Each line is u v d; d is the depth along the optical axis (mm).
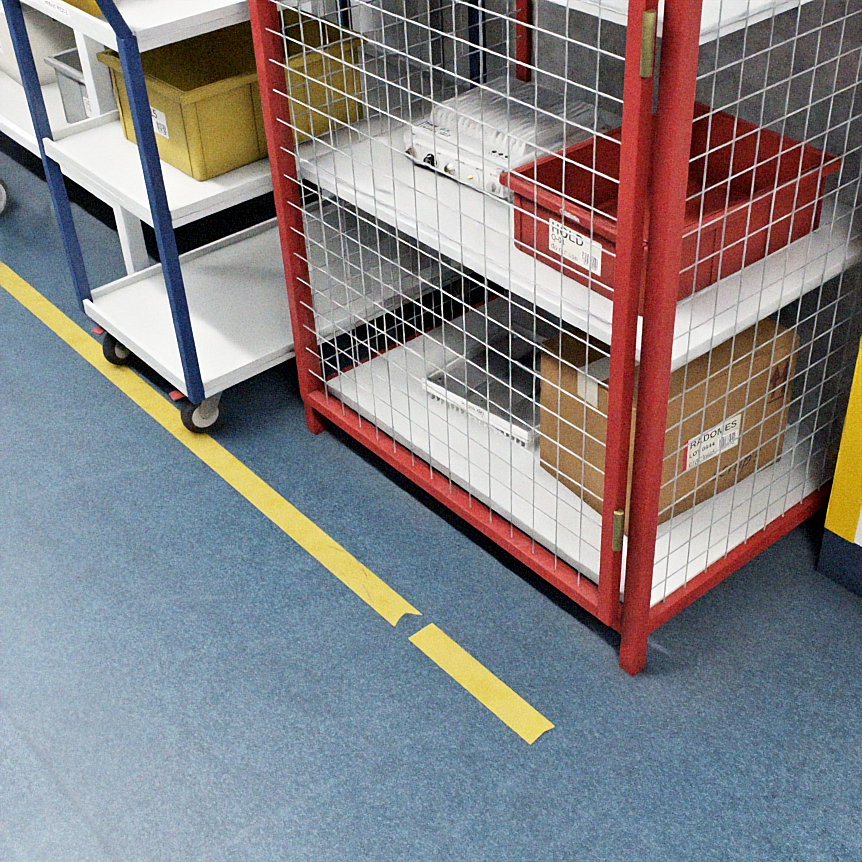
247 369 2380
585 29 2217
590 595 1885
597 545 2007
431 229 1928
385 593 2084
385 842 1704
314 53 2253
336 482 2321
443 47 2632
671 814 1723
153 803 1768
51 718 1898
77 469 2380
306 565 2146
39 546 2209
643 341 1567
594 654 1961
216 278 2667
